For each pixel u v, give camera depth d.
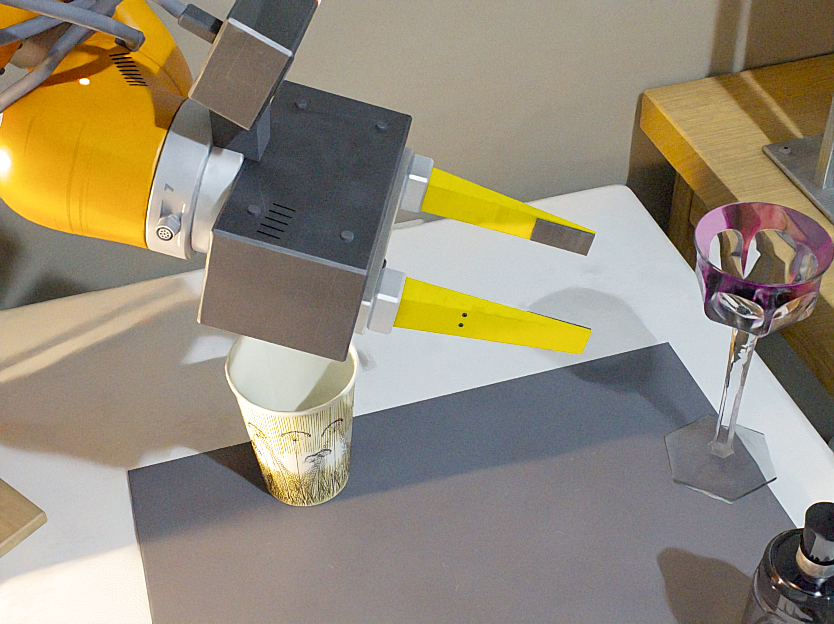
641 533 0.795
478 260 1.025
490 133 1.165
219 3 0.996
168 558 0.788
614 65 1.158
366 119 0.616
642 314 0.967
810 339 1.047
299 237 0.531
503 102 1.146
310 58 1.054
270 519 0.811
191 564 0.784
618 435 0.862
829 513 0.630
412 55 1.084
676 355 0.924
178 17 0.520
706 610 0.748
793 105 1.145
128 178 0.552
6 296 1.115
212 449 0.866
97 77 0.569
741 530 0.794
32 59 0.601
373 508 0.816
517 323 0.559
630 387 0.898
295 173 0.566
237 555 0.789
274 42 0.501
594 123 1.196
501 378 0.915
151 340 0.957
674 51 1.169
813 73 1.190
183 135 0.556
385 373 0.922
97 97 0.559
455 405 0.888
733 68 1.205
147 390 0.914
